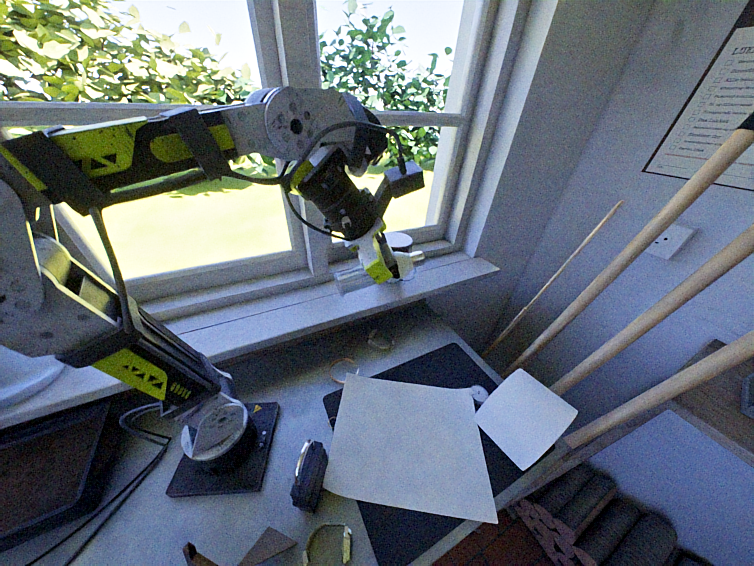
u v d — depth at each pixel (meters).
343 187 0.278
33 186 0.143
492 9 0.513
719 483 0.642
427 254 0.784
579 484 0.870
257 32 0.387
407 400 0.503
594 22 0.513
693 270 0.600
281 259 0.628
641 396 0.467
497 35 0.530
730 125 0.501
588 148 0.727
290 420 0.467
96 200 0.155
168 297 0.553
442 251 0.808
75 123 0.359
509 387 0.395
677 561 0.706
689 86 0.538
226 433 0.355
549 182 0.756
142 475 0.389
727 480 0.627
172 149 0.171
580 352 0.889
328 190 0.271
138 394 0.496
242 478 0.379
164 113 0.190
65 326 0.185
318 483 0.361
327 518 0.355
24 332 0.172
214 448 0.352
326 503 0.369
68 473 0.356
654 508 0.790
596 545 0.724
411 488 0.385
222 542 0.331
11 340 0.170
